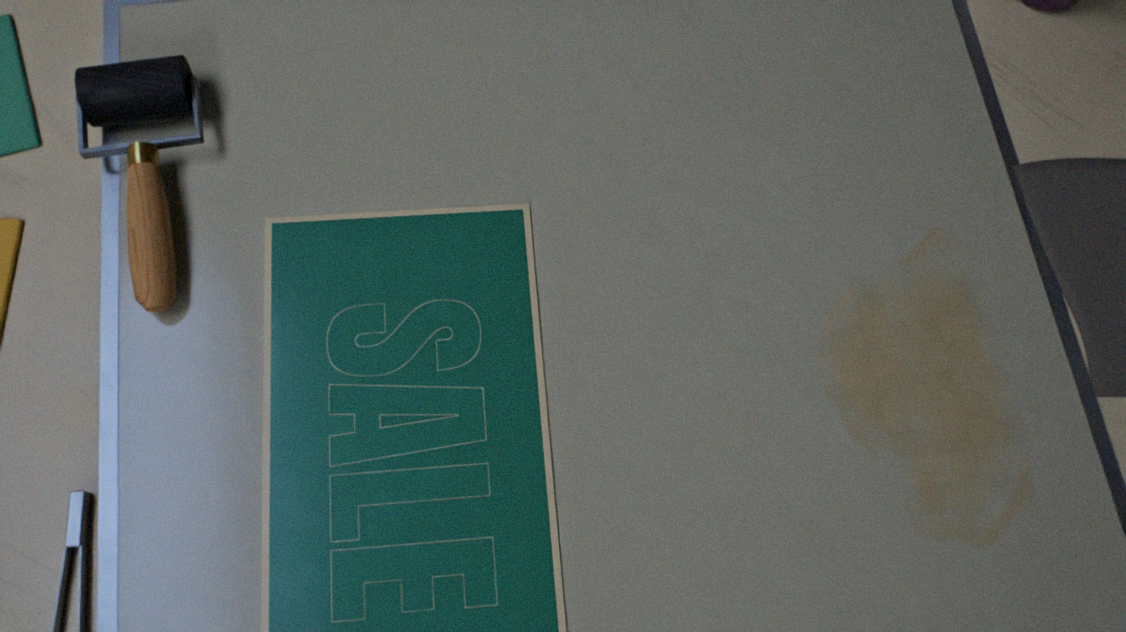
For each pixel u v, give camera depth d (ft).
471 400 1.754
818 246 1.902
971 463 1.772
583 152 1.941
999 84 2.050
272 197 1.870
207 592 1.626
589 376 1.788
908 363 1.828
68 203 1.841
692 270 1.870
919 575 1.703
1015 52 2.079
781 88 2.016
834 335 1.842
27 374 1.729
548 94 1.980
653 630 1.647
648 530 1.702
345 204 1.874
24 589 1.611
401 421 1.734
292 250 1.829
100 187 1.855
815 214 1.925
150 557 1.640
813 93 2.017
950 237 1.925
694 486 1.732
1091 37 2.103
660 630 1.648
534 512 1.694
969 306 1.874
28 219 1.826
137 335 1.765
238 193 1.868
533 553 1.671
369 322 1.792
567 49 2.018
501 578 1.655
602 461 1.738
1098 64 2.081
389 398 1.747
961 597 1.695
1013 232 1.937
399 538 1.667
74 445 1.693
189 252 1.823
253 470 1.697
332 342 1.775
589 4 2.058
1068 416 1.816
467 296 1.819
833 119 1.999
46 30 1.961
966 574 1.708
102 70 1.809
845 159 1.970
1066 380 1.839
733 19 2.066
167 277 1.739
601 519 1.704
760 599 1.674
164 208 1.780
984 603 1.694
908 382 1.816
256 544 1.656
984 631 1.678
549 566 1.666
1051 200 1.959
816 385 1.808
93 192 1.851
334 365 1.761
